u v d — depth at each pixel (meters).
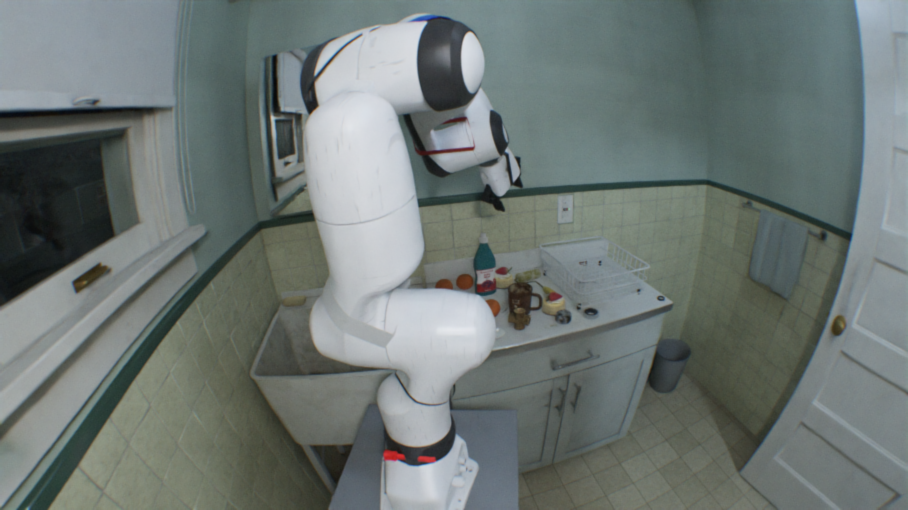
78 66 0.182
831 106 0.665
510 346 0.986
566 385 1.128
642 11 1.234
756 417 1.159
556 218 1.456
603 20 1.224
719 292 1.573
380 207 0.315
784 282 1.037
